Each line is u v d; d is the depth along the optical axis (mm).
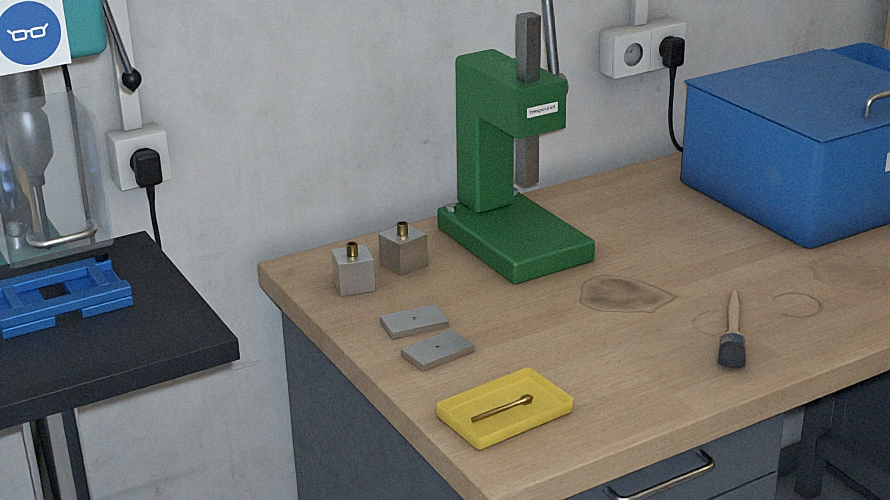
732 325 1673
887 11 2405
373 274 1790
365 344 1674
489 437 1459
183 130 1782
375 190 1981
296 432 1982
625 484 1533
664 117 2224
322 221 1954
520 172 1832
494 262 1841
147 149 1715
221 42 1760
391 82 1921
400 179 1996
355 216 1981
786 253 1878
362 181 1963
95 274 1402
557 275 1832
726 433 1541
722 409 1523
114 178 1739
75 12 1199
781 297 1761
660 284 1802
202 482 2028
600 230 1959
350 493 1832
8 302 1358
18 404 1224
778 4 2257
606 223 1980
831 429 2755
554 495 1429
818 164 1825
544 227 1892
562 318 1723
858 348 1638
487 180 1916
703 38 2199
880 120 1864
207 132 1801
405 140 1973
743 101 1944
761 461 1652
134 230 1803
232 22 1757
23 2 1171
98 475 1927
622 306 1749
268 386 2021
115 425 1908
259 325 1969
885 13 2404
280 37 1802
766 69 2072
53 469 1660
